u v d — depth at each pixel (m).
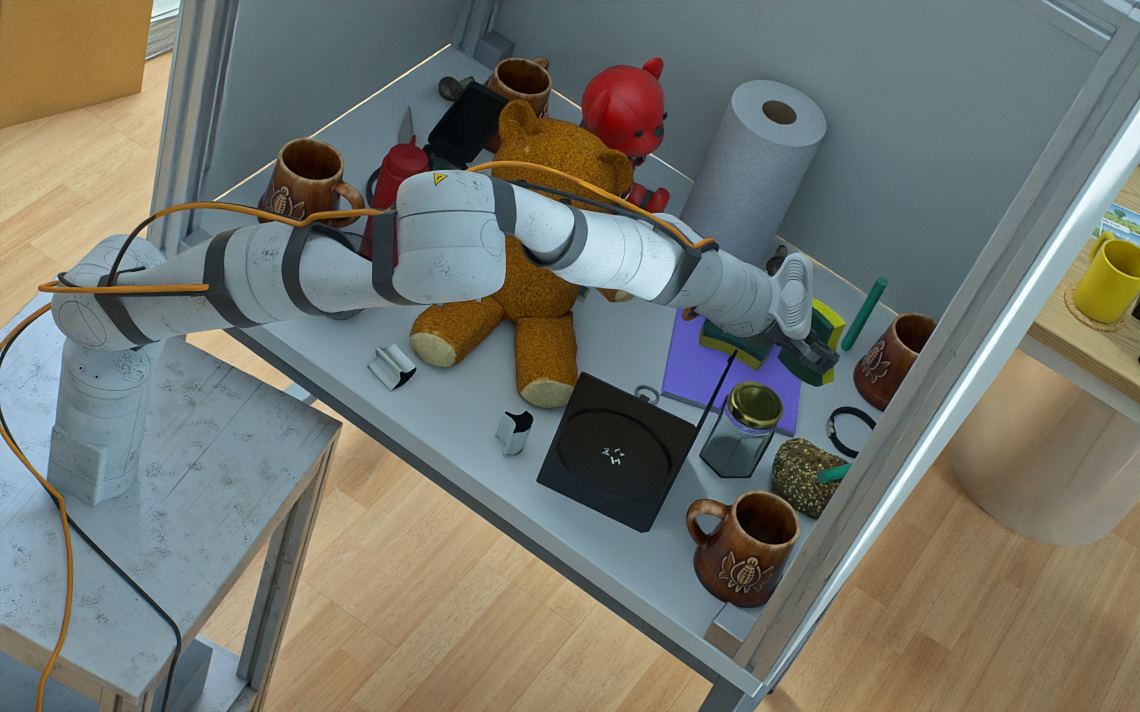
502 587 2.899
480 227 1.519
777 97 2.269
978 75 2.159
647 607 1.979
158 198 2.076
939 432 1.805
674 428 1.915
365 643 2.759
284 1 2.061
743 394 2.080
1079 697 3.068
